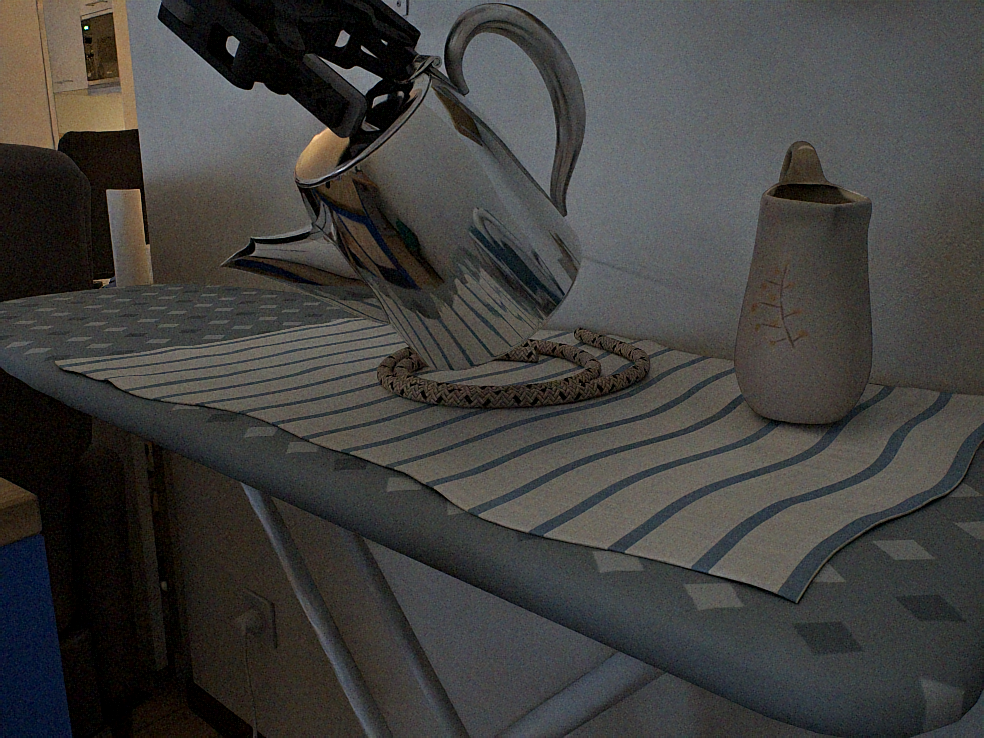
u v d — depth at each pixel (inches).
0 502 11.55
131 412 21.42
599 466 16.68
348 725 49.94
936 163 23.70
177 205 52.09
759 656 10.61
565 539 13.41
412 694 45.07
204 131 48.52
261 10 15.90
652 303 30.71
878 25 24.04
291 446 17.98
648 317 30.93
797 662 10.35
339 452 17.60
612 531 13.69
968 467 16.60
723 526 13.93
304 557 49.77
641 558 12.88
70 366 24.72
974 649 10.64
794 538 13.43
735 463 16.84
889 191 24.66
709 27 27.37
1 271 41.63
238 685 58.58
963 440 18.14
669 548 13.08
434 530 14.36
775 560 12.67
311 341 28.38
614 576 12.37
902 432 18.56
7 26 131.56
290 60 15.02
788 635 10.79
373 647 46.71
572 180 32.06
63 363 24.85
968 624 11.11
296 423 19.33
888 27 23.88
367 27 17.61
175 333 29.90
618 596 11.99
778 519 14.19
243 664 54.11
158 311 34.33
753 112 26.92
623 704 35.21
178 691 65.95
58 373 24.61
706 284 29.13
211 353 26.52
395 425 19.30
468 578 14.07
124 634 55.73
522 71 32.69
